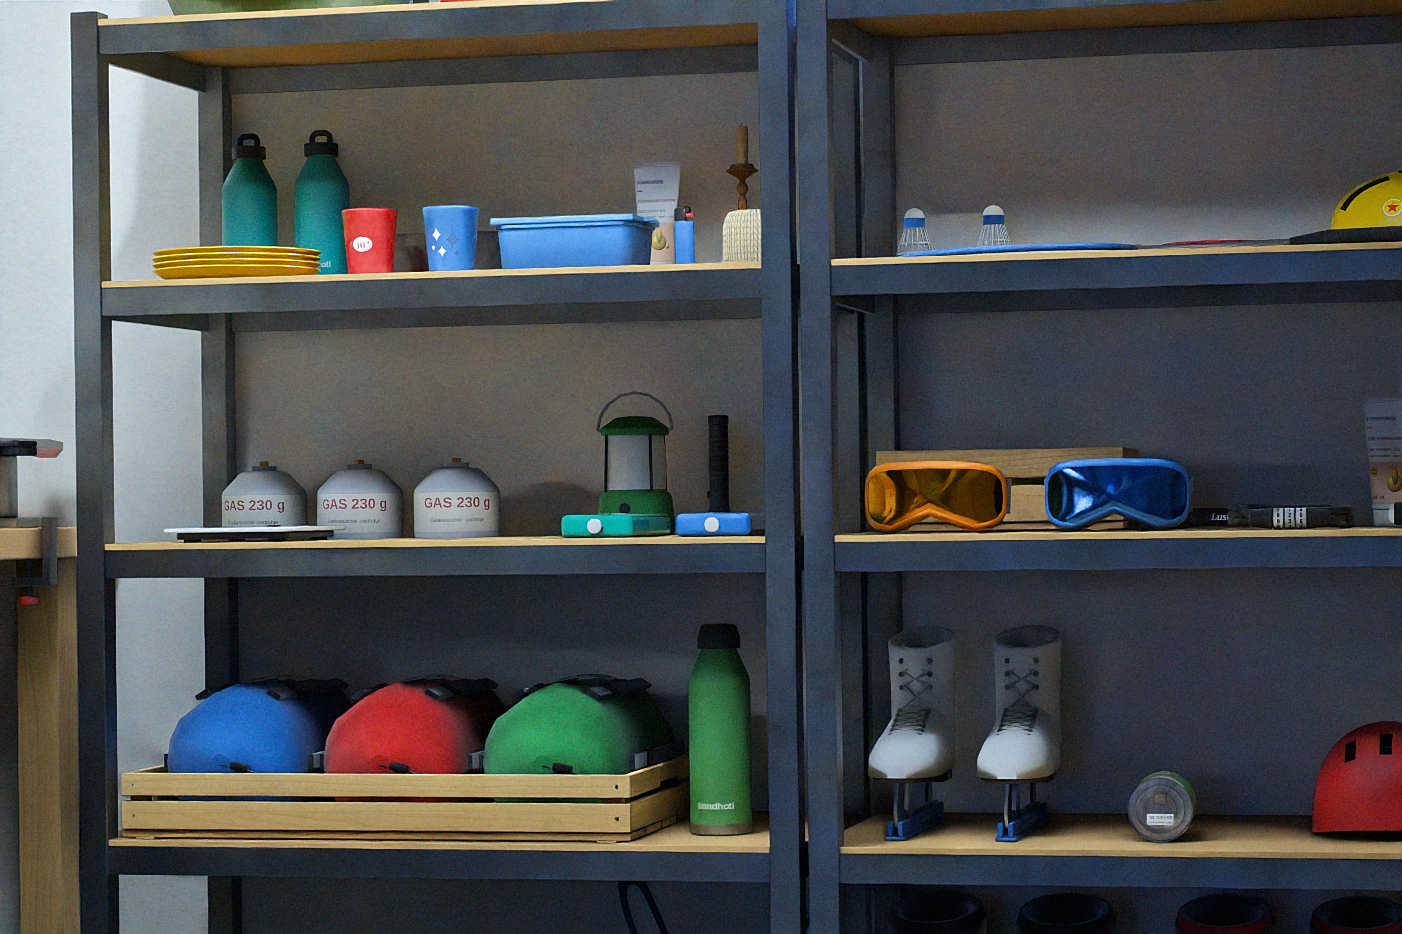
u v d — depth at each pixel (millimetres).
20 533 4323
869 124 4356
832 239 3963
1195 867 3848
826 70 3948
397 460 4543
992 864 3901
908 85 4387
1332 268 3817
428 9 4065
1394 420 4112
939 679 4154
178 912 4611
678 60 4440
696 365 4449
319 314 4552
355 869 4079
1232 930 4036
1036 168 4348
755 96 4433
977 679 4361
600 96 4482
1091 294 4313
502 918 4505
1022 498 4113
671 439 4456
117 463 4636
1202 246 3950
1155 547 3860
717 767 4089
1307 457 4266
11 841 4668
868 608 4394
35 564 4512
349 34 4087
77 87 4164
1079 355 4333
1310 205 4268
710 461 4303
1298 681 4267
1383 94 4248
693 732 4108
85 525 4157
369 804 4092
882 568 3933
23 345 4669
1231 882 3838
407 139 4543
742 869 3969
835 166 4366
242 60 4501
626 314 4454
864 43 4314
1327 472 4260
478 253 4339
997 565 3902
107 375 4171
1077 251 3983
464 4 4054
